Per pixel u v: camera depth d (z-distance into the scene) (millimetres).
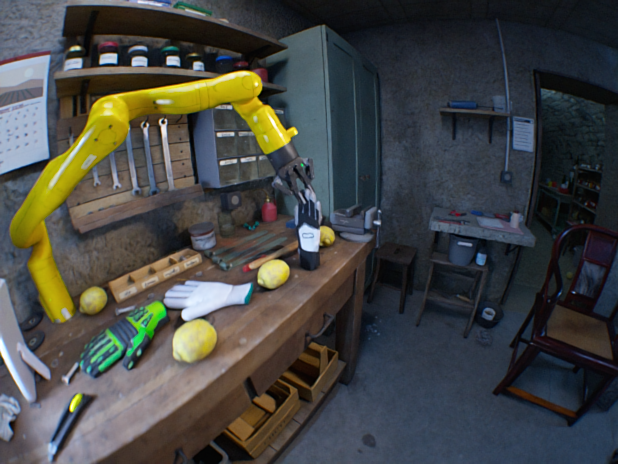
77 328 383
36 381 187
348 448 750
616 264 705
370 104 1394
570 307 720
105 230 618
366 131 1387
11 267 311
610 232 518
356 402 997
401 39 1286
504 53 911
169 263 738
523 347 1047
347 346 990
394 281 2026
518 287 1669
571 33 478
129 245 702
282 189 576
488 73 1053
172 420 254
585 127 1567
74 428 153
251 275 673
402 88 1446
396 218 1832
